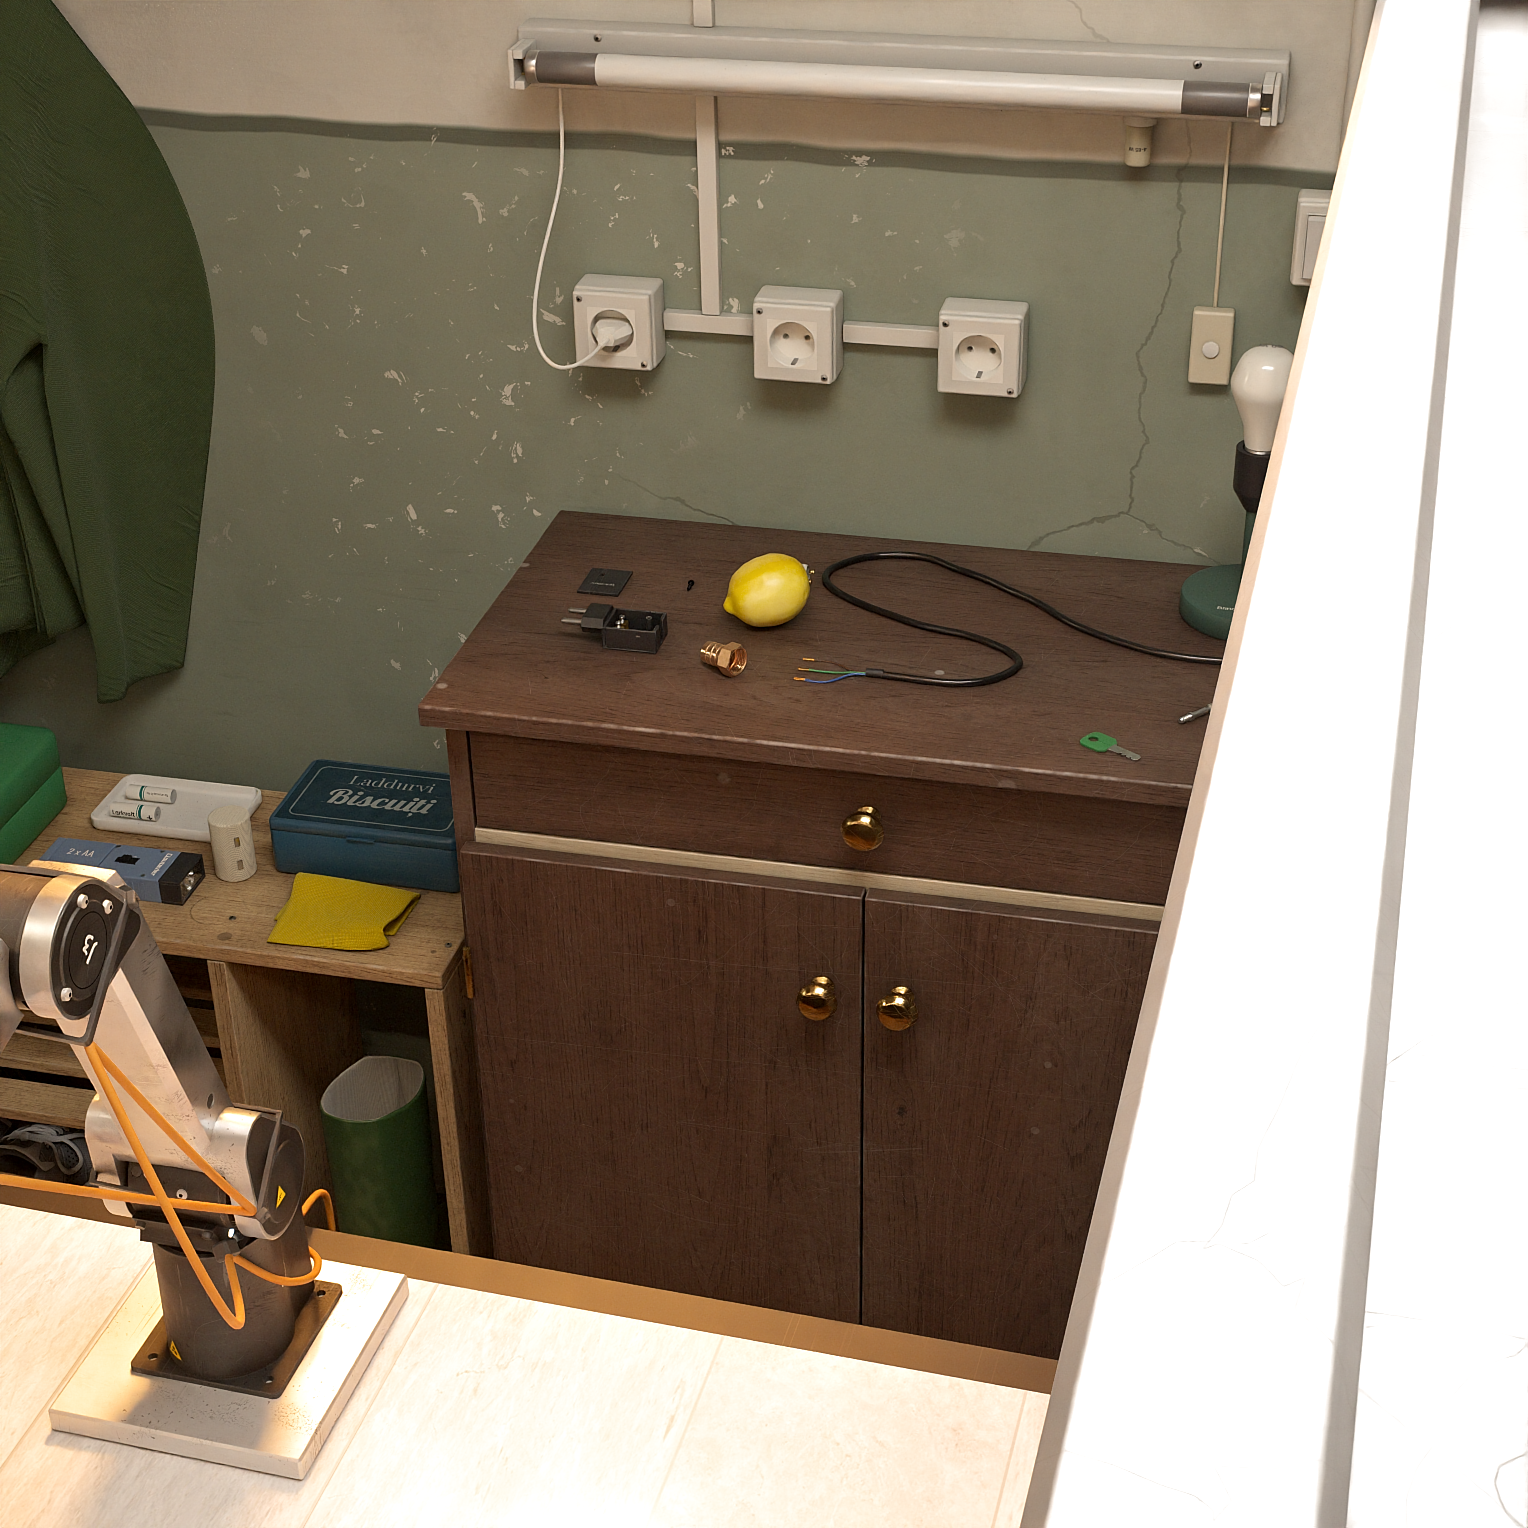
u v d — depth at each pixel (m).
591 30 2.014
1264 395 1.937
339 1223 2.343
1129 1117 0.144
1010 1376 1.375
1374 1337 0.140
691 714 1.934
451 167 2.139
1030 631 2.046
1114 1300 0.130
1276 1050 0.149
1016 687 1.963
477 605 2.357
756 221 2.099
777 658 2.012
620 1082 2.113
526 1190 2.202
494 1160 2.193
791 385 2.167
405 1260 1.465
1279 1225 0.135
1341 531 0.211
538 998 2.088
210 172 2.195
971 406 2.138
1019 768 1.856
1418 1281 0.144
